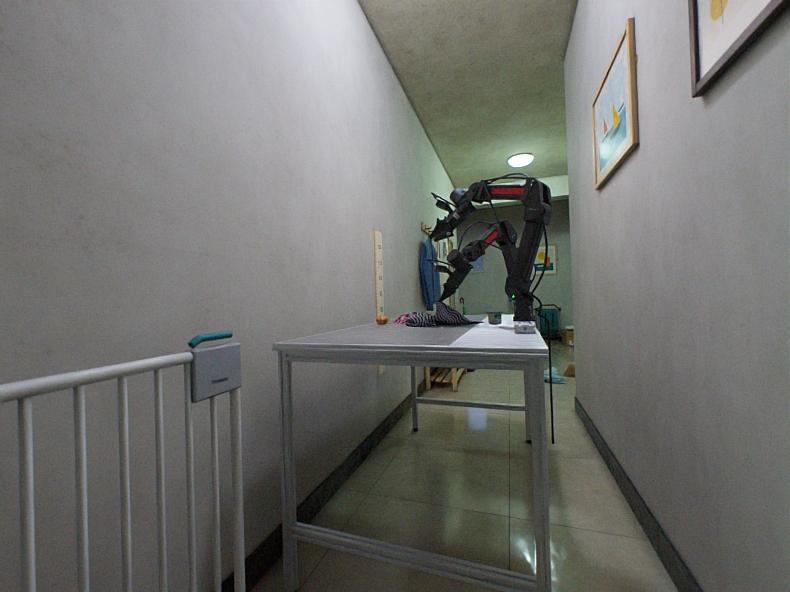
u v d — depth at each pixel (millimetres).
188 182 885
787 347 578
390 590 1018
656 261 1076
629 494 1375
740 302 691
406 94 2909
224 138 1004
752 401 666
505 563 1107
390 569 1097
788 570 592
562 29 2244
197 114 918
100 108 697
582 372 2260
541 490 767
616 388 1534
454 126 3483
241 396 1035
